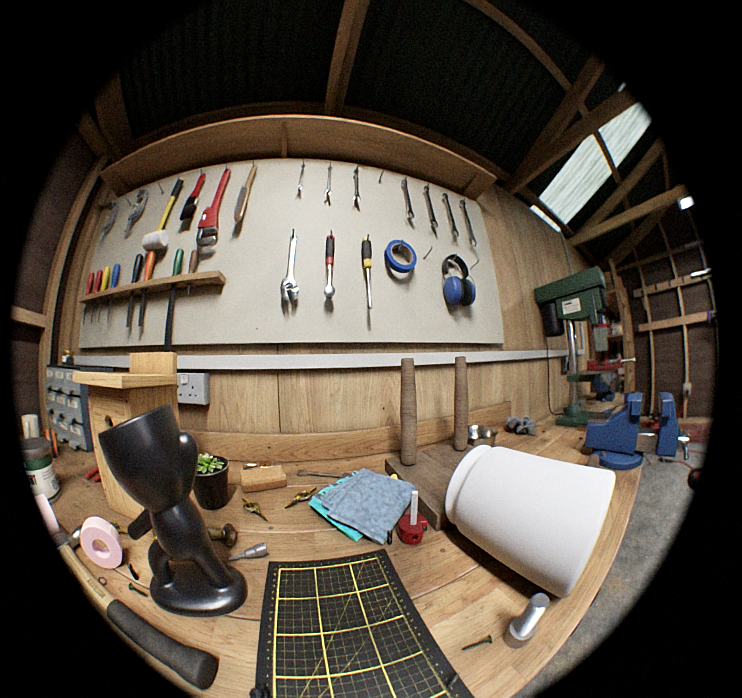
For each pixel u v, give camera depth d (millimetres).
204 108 480
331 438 597
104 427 152
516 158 899
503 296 872
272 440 551
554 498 120
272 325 573
